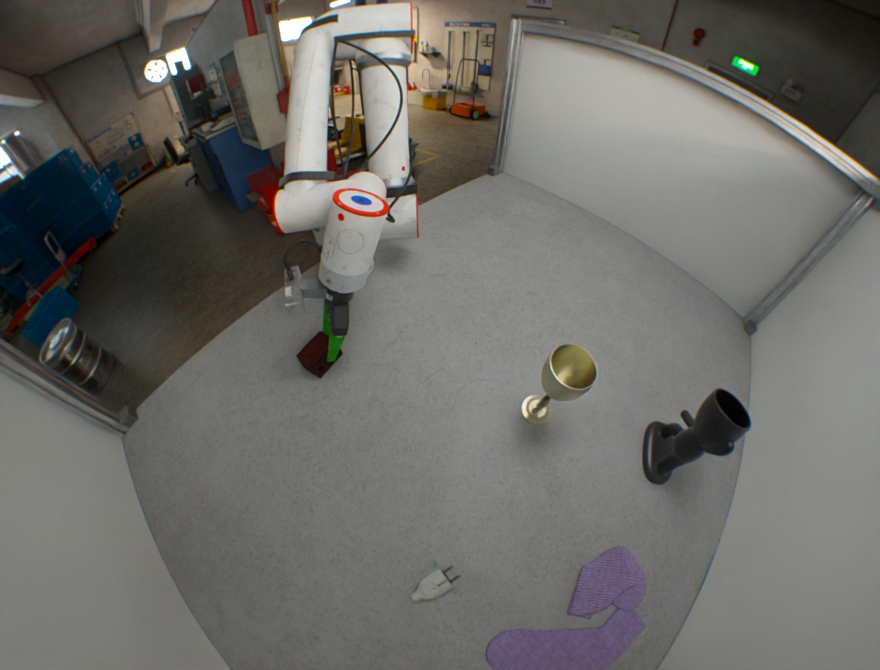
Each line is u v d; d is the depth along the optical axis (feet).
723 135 1.487
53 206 5.250
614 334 2.129
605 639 0.942
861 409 0.555
